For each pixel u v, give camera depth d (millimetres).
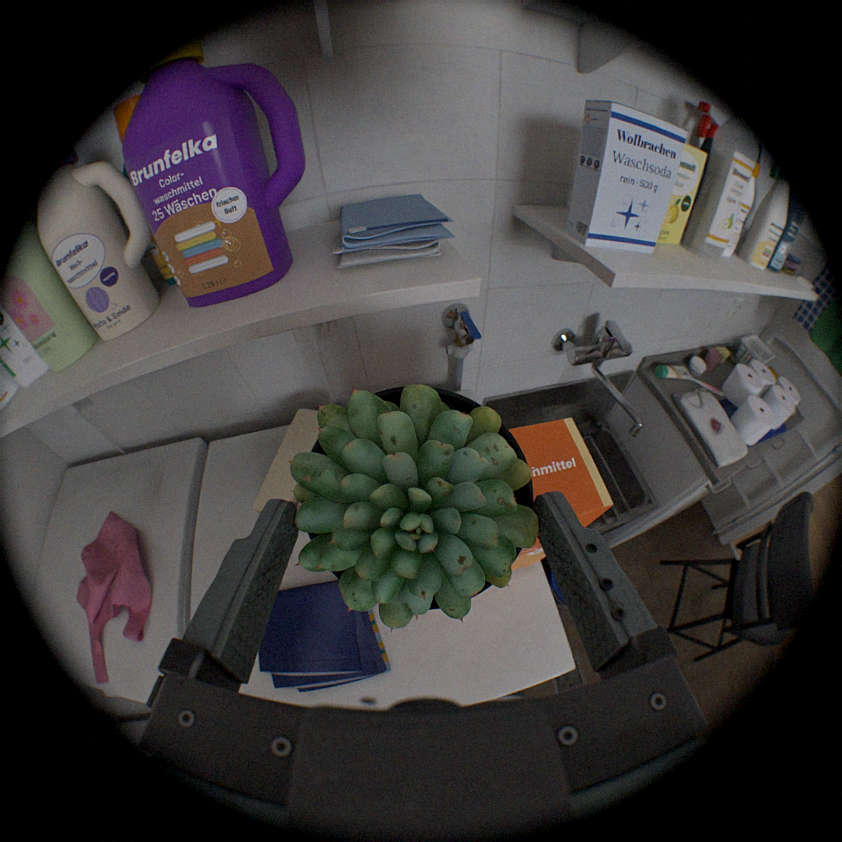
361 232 249
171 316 252
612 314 630
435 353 627
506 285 528
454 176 361
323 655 336
